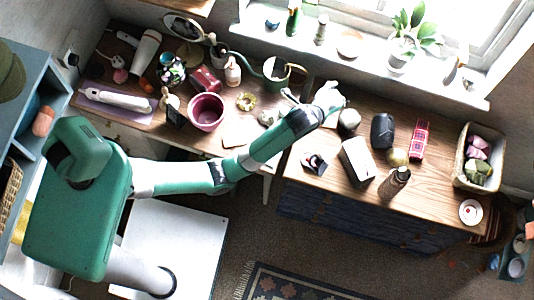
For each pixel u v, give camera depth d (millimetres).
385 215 2051
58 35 1877
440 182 1936
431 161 1971
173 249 2272
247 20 1994
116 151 1103
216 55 2153
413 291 2475
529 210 2490
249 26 1984
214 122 2028
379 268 2529
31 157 1427
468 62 1912
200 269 2237
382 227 2250
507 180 2471
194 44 2165
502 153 1878
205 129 1927
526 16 1538
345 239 2592
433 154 1983
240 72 2038
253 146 1473
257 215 2641
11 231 1367
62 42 1926
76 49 1993
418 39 1902
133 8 2145
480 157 1925
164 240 2288
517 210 2640
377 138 1915
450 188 1926
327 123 2017
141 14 2172
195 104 1974
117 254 1290
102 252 1023
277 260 2548
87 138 957
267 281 2499
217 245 2283
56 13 1808
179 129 2023
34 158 1448
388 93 2093
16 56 1328
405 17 1725
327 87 1570
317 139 2006
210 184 1511
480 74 1915
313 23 1992
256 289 2482
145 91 2091
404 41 1849
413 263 2536
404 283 2494
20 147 1347
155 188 1338
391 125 1915
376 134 1920
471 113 1997
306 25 1988
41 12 1699
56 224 1033
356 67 1922
